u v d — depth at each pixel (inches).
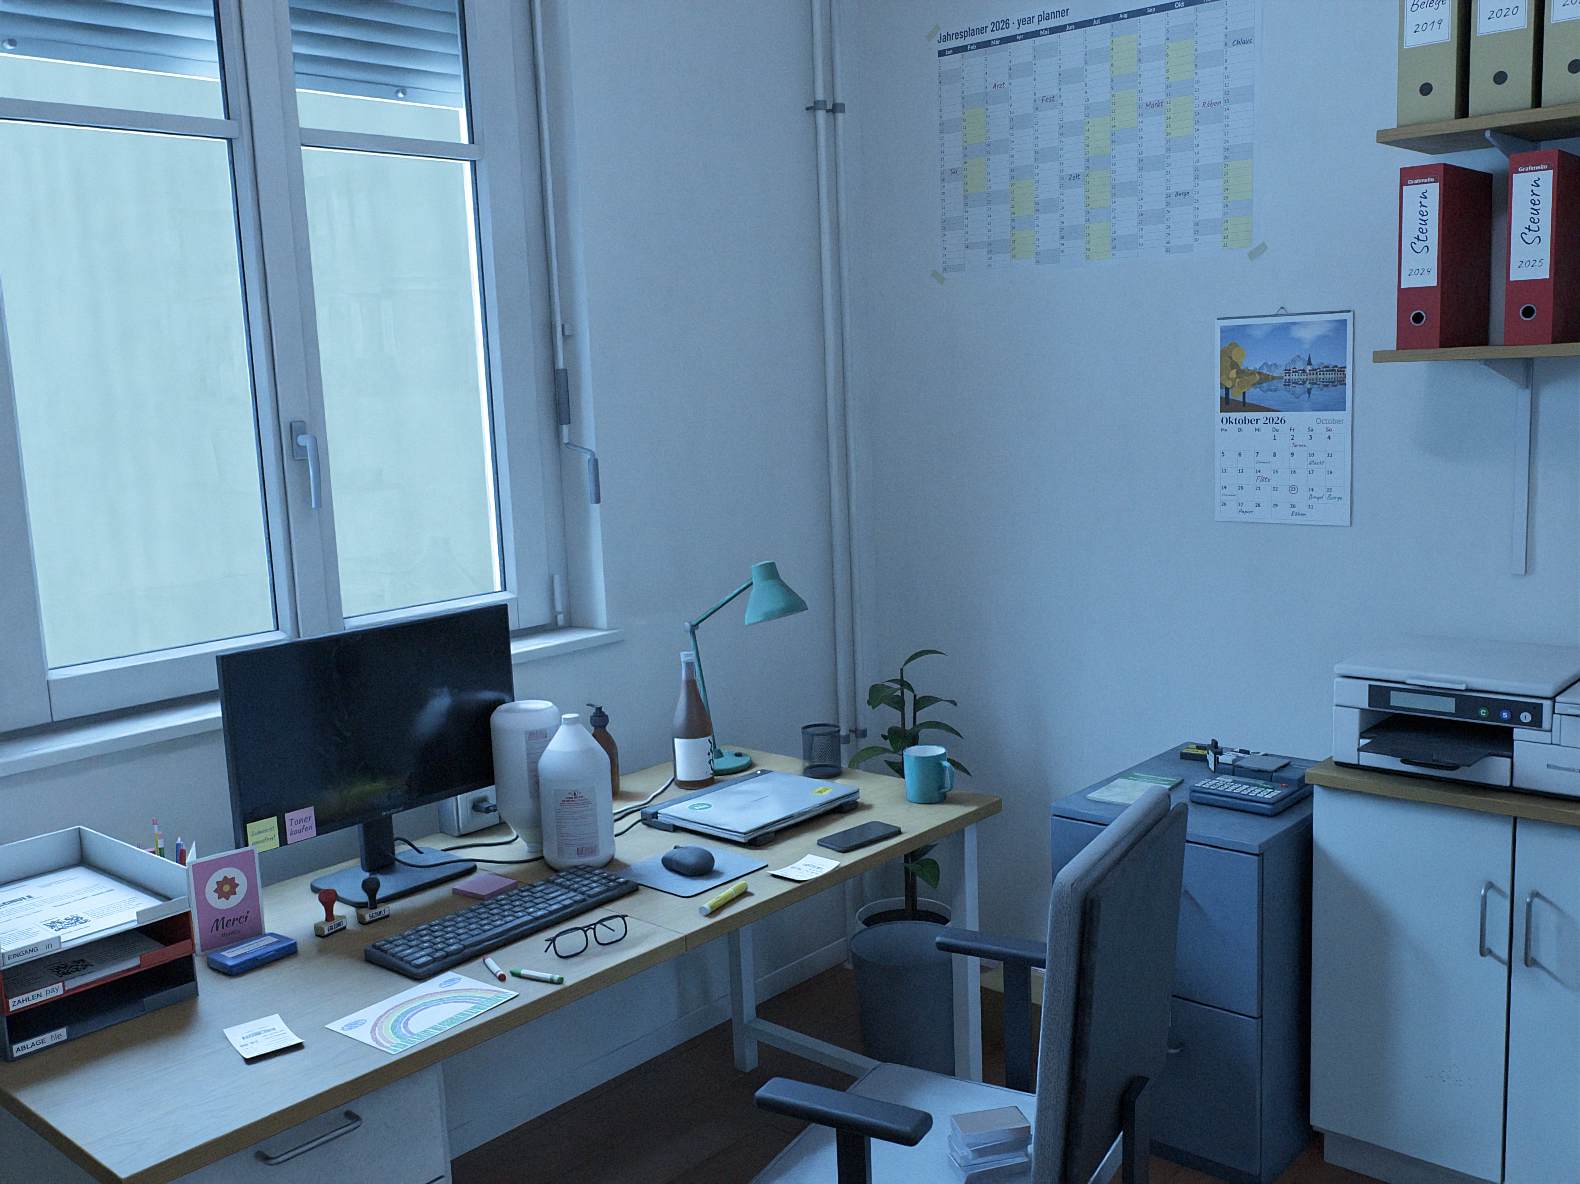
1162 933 78.59
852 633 152.68
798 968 149.50
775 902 92.85
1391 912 105.09
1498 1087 101.76
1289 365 121.89
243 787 89.89
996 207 138.74
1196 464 128.89
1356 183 116.44
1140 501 133.03
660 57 127.52
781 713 145.26
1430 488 115.93
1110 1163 81.64
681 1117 123.89
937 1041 126.03
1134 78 127.66
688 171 130.91
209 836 101.70
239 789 89.73
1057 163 133.80
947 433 146.20
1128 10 127.15
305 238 108.29
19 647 95.36
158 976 83.77
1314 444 121.42
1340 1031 108.94
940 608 149.83
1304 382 121.25
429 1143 76.33
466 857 102.86
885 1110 71.03
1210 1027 109.04
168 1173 64.10
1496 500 112.79
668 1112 124.82
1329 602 122.66
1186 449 129.32
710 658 137.28
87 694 98.80
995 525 143.92
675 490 132.44
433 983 81.43
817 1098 72.48
